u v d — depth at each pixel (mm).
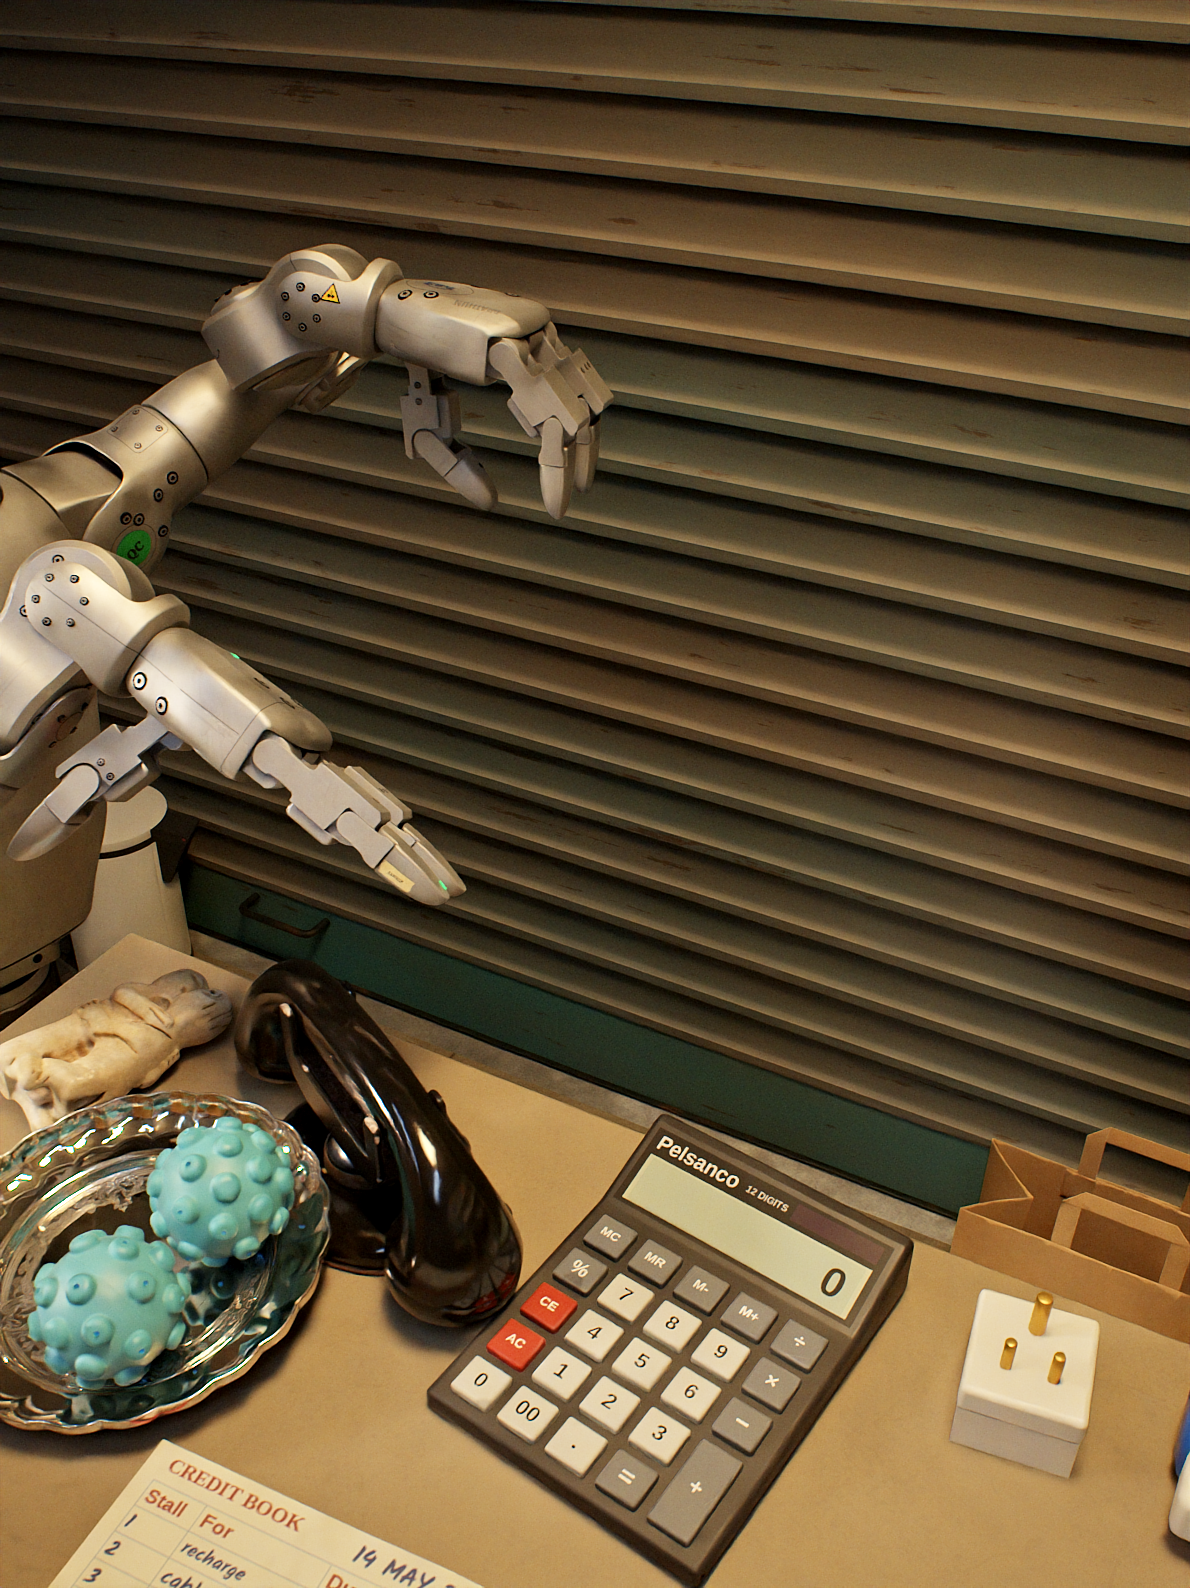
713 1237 659
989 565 1444
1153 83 1181
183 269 1740
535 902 1964
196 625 2022
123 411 1897
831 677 1588
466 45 1443
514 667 1790
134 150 1695
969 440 1394
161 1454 576
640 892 1867
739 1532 564
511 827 1915
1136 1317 1312
